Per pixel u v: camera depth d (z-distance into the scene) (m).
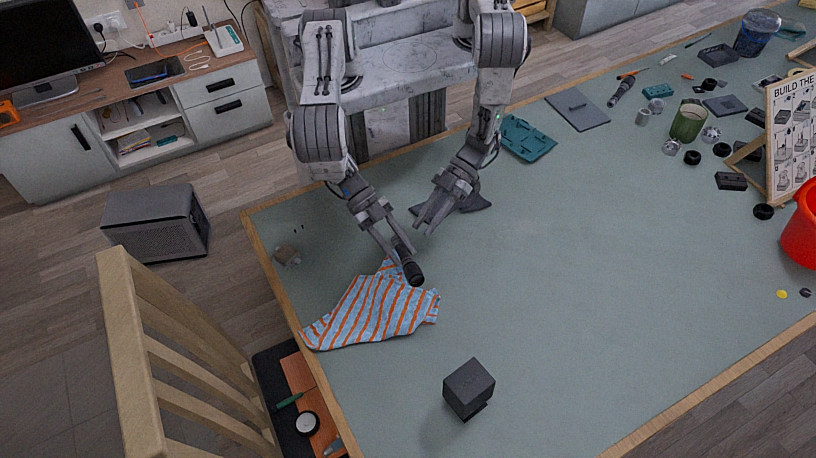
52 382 1.939
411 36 1.299
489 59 0.899
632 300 1.250
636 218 1.409
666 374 1.133
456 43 1.253
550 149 1.588
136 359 0.862
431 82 1.195
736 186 1.450
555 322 1.218
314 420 1.351
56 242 2.360
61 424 1.840
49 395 1.908
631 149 1.579
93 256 2.305
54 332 2.071
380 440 1.060
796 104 1.350
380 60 1.219
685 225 1.390
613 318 1.221
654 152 1.569
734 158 1.494
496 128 1.115
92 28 2.407
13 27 2.081
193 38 2.574
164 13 2.530
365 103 1.162
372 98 1.160
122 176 2.614
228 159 2.677
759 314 1.218
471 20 1.186
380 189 1.501
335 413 1.097
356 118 1.485
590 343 1.183
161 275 2.232
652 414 1.079
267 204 1.475
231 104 2.572
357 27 1.222
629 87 1.739
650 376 1.131
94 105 2.264
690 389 1.110
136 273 1.046
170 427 1.824
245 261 2.267
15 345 2.039
